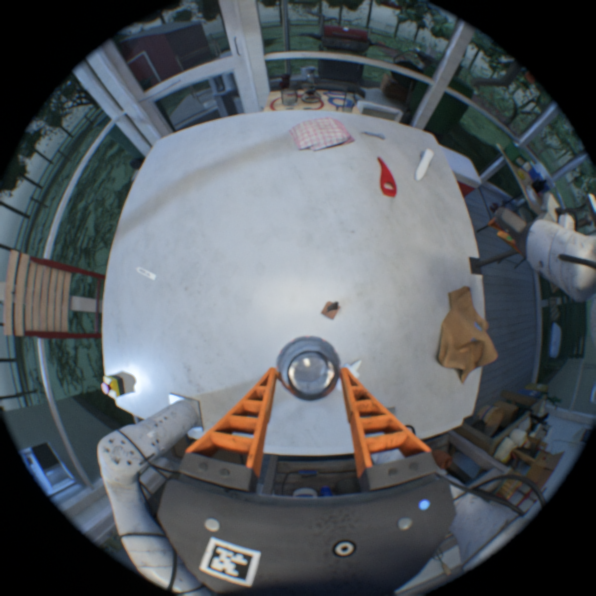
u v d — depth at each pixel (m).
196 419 0.418
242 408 0.101
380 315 0.462
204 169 0.528
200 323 0.468
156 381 0.449
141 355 0.459
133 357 0.458
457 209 0.497
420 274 0.472
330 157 0.521
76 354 1.325
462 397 0.424
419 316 0.459
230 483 0.050
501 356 1.098
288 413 0.438
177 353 0.459
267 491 0.586
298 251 0.484
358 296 0.469
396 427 0.080
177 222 0.505
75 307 0.617
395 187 0.493
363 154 0.523
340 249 0.483
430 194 0.503
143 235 0.505
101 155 1.824
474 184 0.944
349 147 0.527
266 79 0.659
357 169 0.514
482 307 0.456
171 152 0.553
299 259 0.482
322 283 0.474
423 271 0.473
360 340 0.456
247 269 0.481
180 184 0.524
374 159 0.520
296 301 0.470
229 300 0.473
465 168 0.910
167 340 0.464
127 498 0.091
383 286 0.470
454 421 0.414
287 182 0.510
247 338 0.462
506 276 1.185
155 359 0.457
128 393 0.443
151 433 0.249
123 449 0.159
